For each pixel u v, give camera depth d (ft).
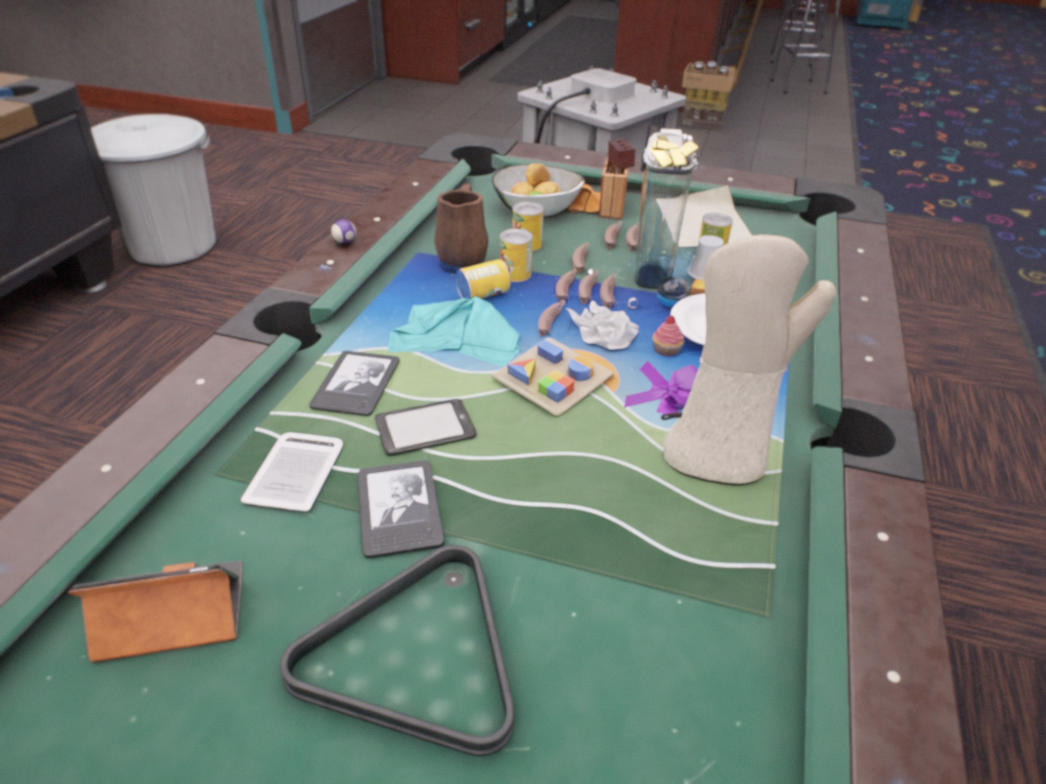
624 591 3.693
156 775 2.953
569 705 3.222
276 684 3.267
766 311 3.697
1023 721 5.885
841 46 22.411
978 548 7.260
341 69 17.061
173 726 3.109
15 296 10.444
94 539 3.693
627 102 8.788
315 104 16.351
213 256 11.462
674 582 3.737
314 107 16.337
